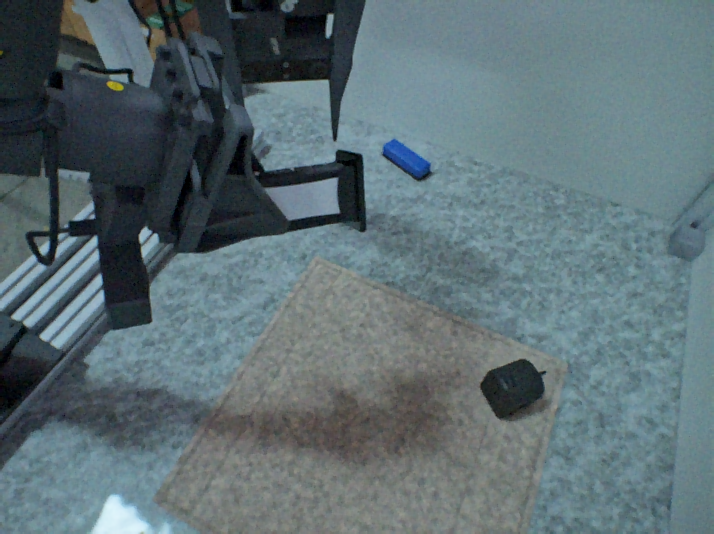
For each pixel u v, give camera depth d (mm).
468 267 752
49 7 168
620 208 824
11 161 216
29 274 701
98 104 226
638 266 750
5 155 212
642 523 537
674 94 657
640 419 607
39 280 707
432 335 677
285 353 662
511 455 578
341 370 646
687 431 574
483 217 814
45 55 185
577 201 835
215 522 537
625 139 737
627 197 811
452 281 736
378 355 659
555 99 743
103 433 601
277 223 329
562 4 639
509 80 755
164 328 691
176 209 293
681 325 687
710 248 710
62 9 181
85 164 231
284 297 721
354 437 593
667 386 632
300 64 422
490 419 605
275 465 574
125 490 561
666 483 561
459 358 655
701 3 569
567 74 705
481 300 715
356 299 714
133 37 588
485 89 787
